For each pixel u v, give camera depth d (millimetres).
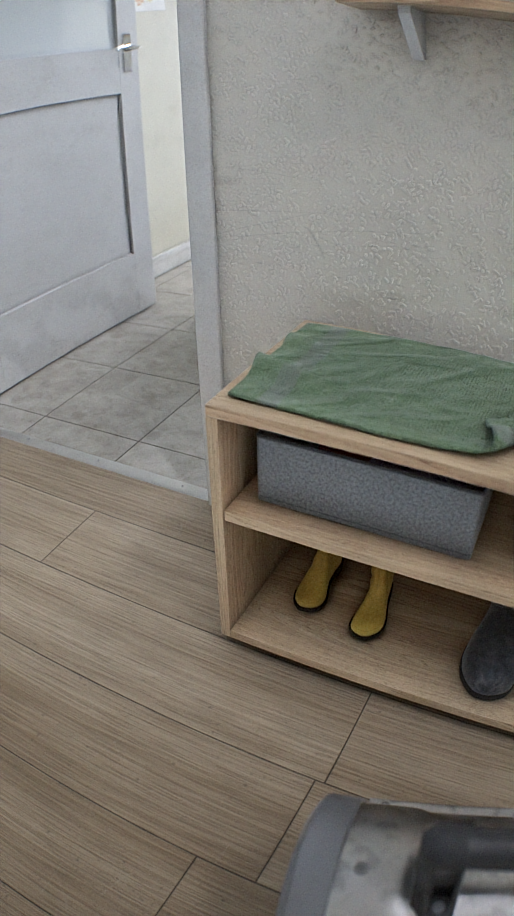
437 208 903
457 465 738
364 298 1048
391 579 1111
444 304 984
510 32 689
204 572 1298
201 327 1222
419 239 946
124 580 1286
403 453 764
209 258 1131
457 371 920
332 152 931
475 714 936
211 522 1423
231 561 1039
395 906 463
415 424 802
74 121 1845
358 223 980
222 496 951
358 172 931
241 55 898
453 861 411
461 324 988
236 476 976
